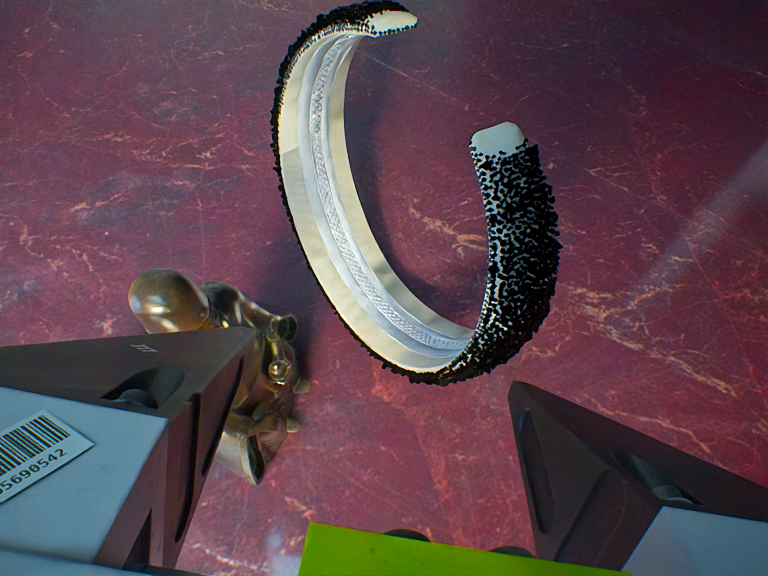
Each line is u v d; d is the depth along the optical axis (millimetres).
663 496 79
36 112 364
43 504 52
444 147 339
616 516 82
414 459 261
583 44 373
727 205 315
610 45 372
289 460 262
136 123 356
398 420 269
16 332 296
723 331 282
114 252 315
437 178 329
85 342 92
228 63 376
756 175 323
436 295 297
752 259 299
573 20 383
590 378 274
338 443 265
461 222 316
